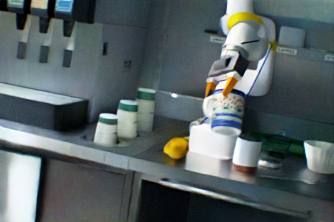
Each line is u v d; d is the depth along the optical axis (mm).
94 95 2027
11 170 1805
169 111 2416
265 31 1707
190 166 1639
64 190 1790
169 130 2138
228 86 1560
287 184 1592
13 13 2090
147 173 1635
